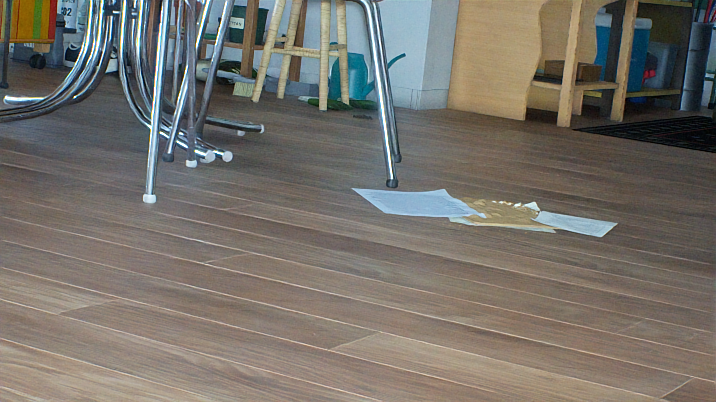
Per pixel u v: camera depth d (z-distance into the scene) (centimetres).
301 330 203.5
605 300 244.5
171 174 324.8
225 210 288.5
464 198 332.3
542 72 571.0
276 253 253.1
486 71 538.8
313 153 384.2
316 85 533.2
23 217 259.7
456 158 406.2
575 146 468.7
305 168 356.0
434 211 312.6
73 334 188.7
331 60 544.7
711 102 684.9
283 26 553.3
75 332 189.7
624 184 391.2
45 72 517.0
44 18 520.2
